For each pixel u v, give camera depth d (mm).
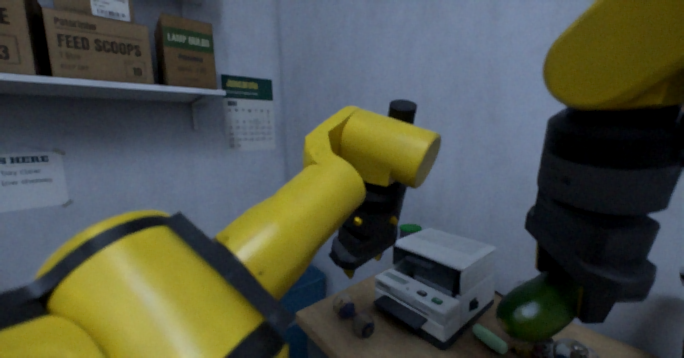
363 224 347
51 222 1081
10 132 995
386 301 618
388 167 284
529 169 660
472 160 768
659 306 515
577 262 248
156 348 119
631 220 228
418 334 587
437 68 824
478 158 754
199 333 127
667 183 200
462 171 794
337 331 604
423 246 668
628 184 204
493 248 646
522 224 684
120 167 1200
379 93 1020
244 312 148
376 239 397
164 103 1280
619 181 206
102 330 122
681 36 145
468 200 789
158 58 1171
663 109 188
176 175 1337
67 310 128
